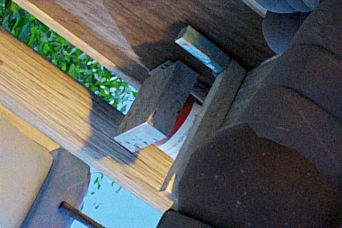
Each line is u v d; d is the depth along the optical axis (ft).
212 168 0.373
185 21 3.789
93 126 4.499
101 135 4.515
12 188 1.614
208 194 0.370
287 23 0.608
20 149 1.656
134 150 4.154
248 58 3.813
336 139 0.373
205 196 0.371
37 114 4.440
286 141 0.372
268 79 0.404
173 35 3.923
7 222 1.591
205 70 4.050
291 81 0.380
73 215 1.622
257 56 3.770
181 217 0.375
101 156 4.553
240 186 0.364
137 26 3.991
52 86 4.422
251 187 0.362
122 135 4.075
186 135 4.000
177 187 3.536
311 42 0.390
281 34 0.612
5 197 1.600
